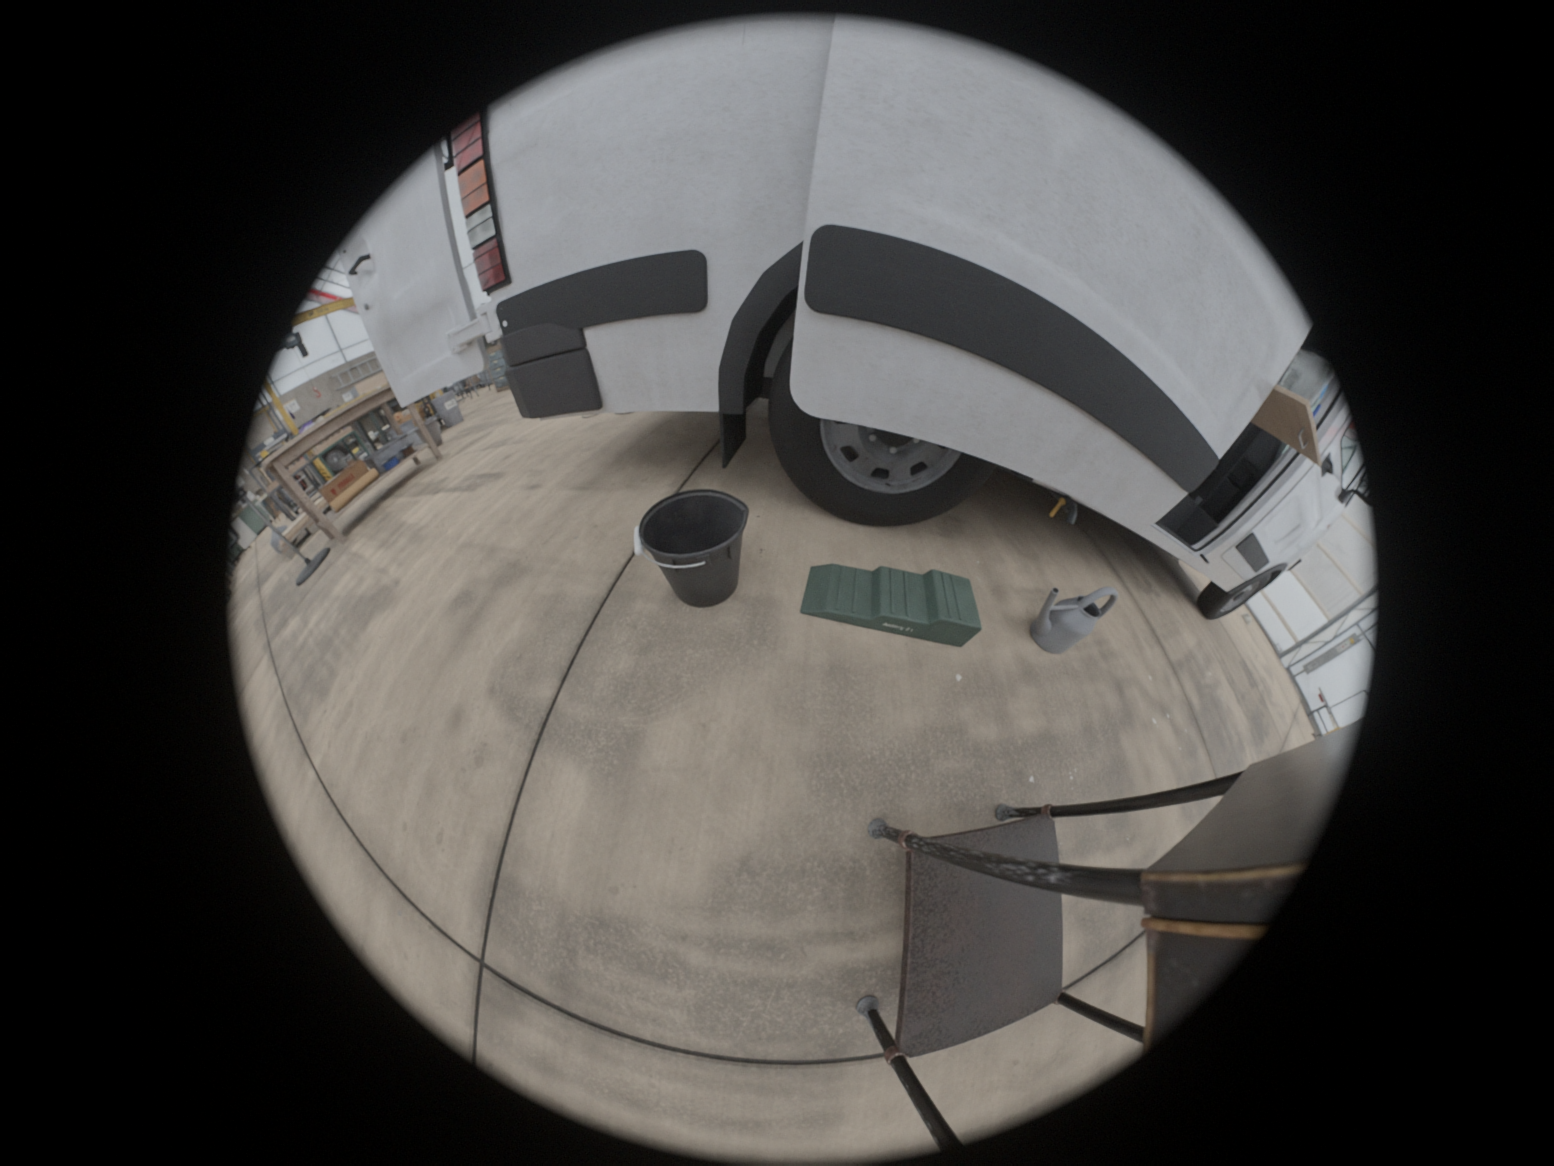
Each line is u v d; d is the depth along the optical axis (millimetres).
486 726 370
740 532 534
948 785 450
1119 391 279
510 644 501
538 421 1567
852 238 221
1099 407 320
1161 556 1600
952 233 193
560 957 155
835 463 763
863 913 296
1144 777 411
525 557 679
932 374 387
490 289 259
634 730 456
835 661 611
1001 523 1141
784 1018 162
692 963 212
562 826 309
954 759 485
